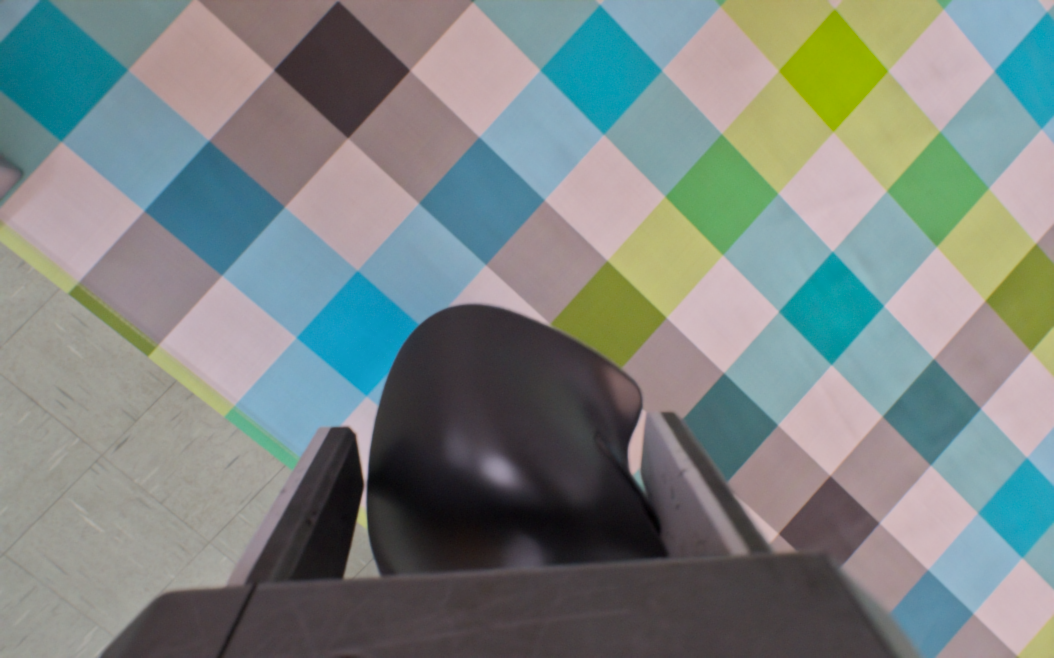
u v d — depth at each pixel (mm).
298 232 242
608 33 250
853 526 289
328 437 129
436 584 72
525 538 114
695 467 114
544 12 246
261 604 69
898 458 288
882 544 292
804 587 71
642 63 253
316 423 250
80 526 917
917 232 278
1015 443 296
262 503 950
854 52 265
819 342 277
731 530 96
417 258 249
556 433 121
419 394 128
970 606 302
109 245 233
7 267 869
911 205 276
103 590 931
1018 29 275
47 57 224
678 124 258
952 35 271
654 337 266
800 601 69
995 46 274
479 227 251
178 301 238
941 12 269
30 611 919
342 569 118
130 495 922
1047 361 294
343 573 119
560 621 67
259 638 65
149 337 238
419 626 67
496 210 251
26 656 925
